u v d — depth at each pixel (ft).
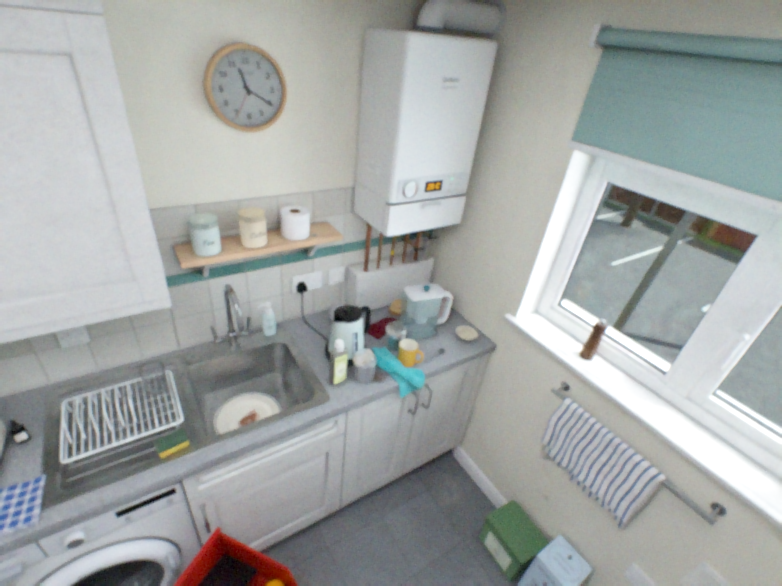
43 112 2.870
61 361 4.846
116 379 5.046
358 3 4.566
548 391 5.666
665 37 3.459
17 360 4.582
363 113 5.097
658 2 3.601
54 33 2.696
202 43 4.003
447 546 6.595
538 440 6.040
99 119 3.051
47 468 4.020
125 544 4.309
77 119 2.997
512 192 5.425
